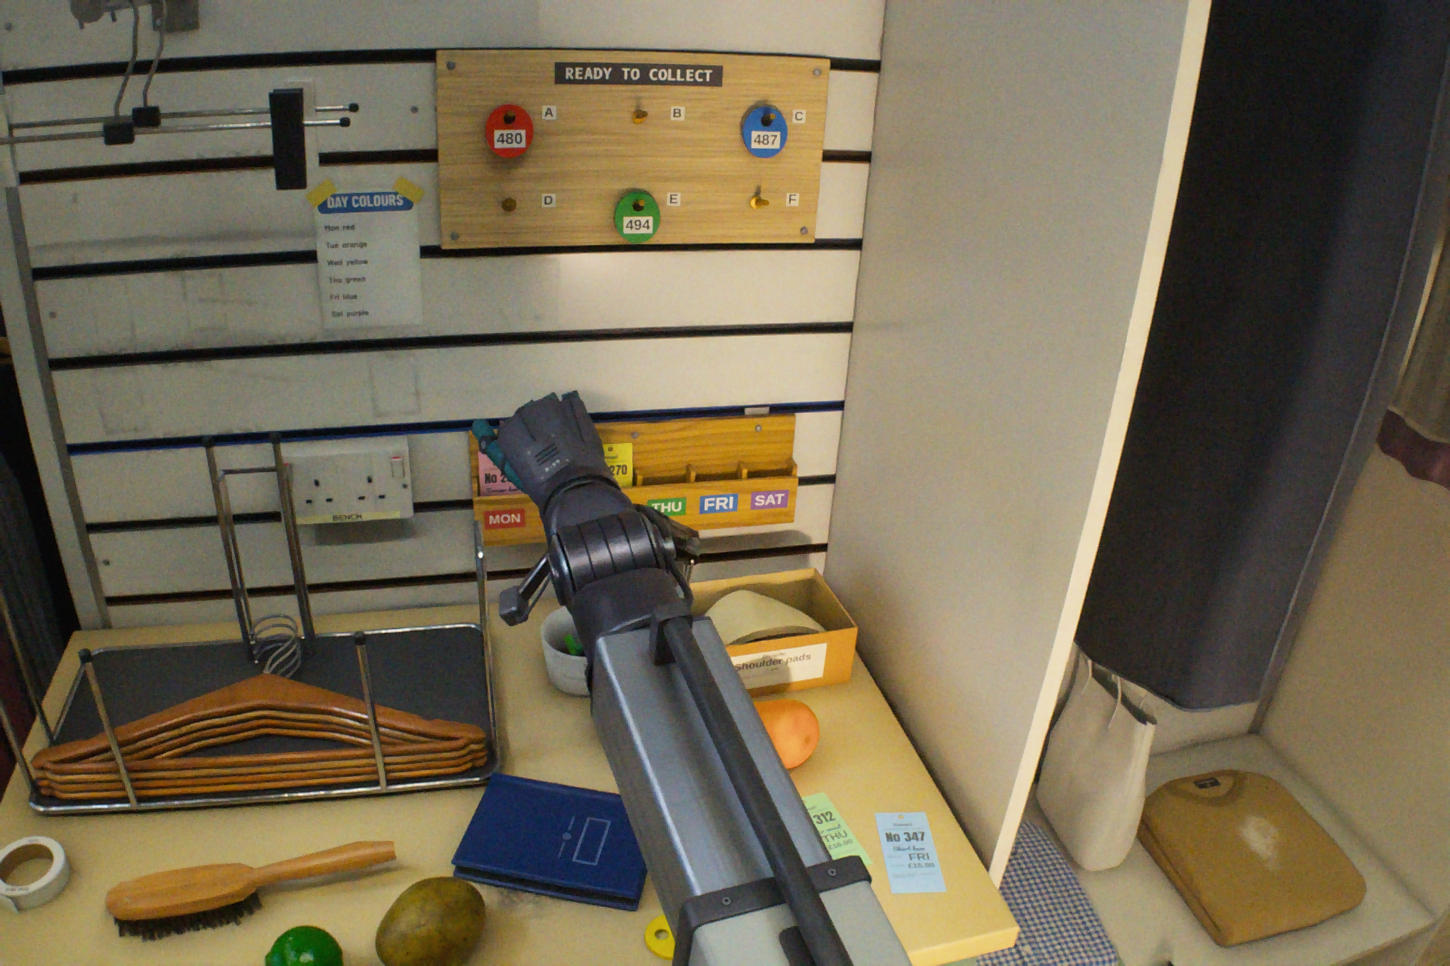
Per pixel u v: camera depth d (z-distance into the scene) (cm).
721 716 53.0
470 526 119.6
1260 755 173.5
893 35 103.2
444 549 120.1
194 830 87.1
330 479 108.5
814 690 113.2
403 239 102.9
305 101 82.0
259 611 117.3
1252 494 77.2
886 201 108.5
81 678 102.0
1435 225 67.0
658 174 105.5
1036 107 78.8
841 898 47.9
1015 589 87.6
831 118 108.9
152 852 84.0
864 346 117.3
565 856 86.6
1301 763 168.4
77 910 76.9
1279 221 72.8
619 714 58.2
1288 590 79.9
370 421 110.7
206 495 109.3
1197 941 136.4
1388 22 60.5
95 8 63.6
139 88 89.2
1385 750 149.6
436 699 105.5
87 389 100.4
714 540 129.2
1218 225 79.0
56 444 101.7
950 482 98.6
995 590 91.1
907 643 110.5
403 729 95.6
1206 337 81.2
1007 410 87.3
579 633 67.3
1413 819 143.3
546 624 112.1
